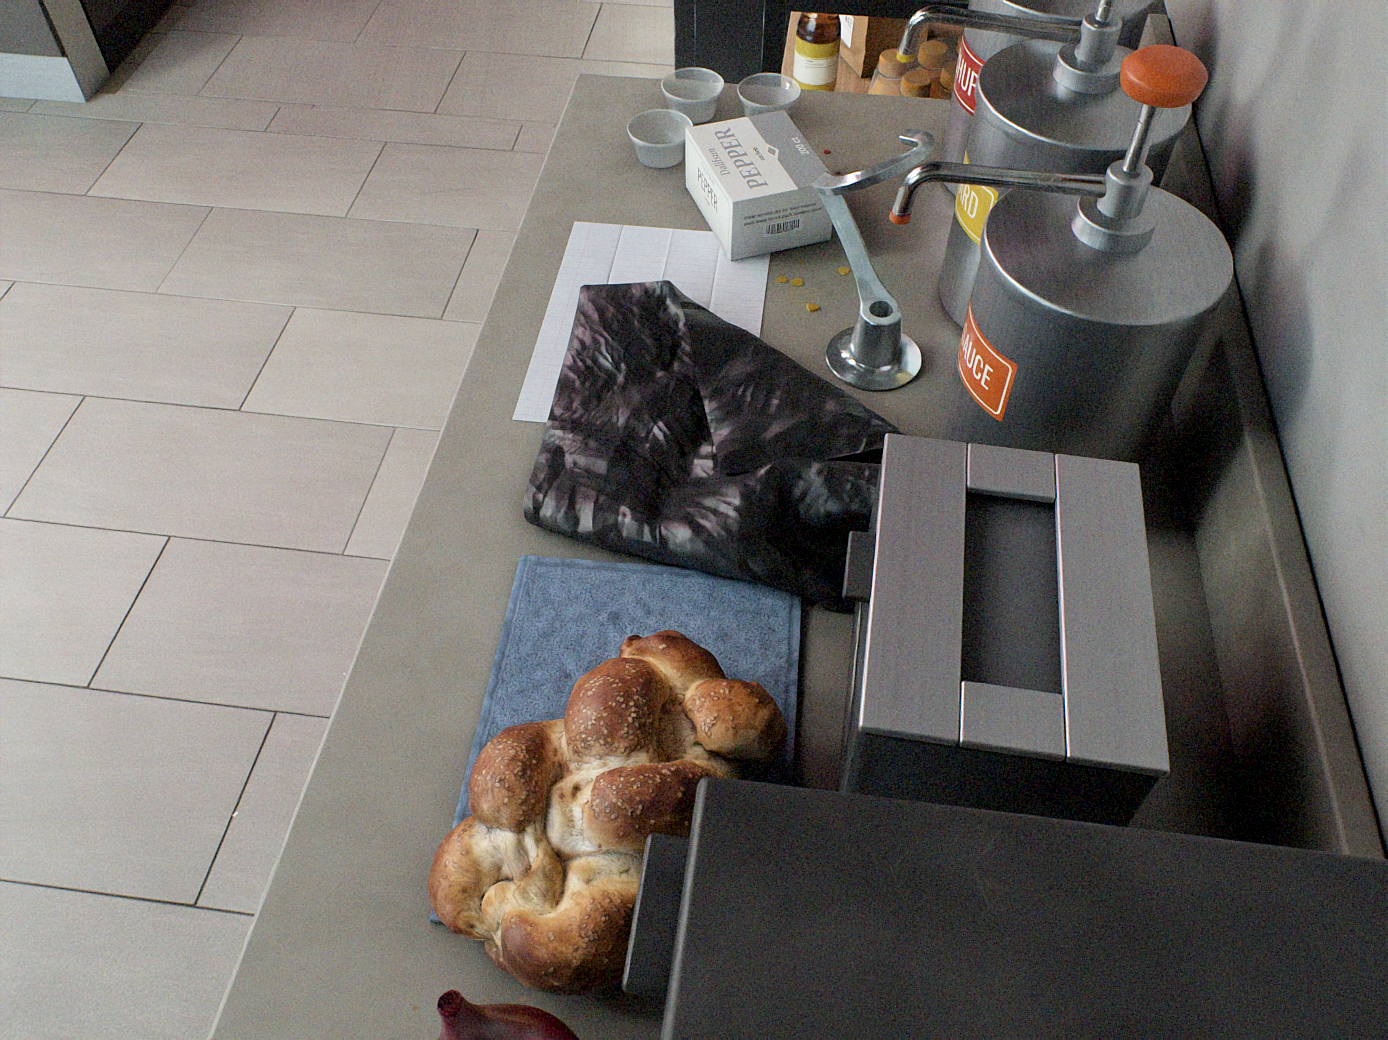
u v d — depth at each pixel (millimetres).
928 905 351
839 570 776
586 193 1060
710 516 761
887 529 604
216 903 1568
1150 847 363
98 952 1526
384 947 619
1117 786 531
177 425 2149
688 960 340
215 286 2406
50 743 1724
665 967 344
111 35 2934
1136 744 523
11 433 2134
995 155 819
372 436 2133
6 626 1858
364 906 634
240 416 2164
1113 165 670
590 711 626
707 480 819
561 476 808
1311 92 735
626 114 1146
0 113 2829
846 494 757
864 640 579
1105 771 524
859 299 965
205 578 1921
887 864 359
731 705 638
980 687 542
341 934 624
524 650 736
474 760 686
